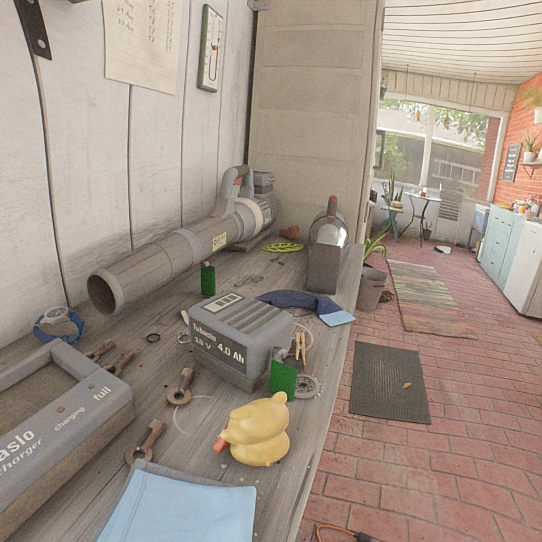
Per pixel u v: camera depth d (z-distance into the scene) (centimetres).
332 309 51.9
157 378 33.4
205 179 81.3
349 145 87.8
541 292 203.9
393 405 130.6
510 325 204.7
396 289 258.7
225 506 18.0
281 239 91.3
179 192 71.1
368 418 124.2
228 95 81.5
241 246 77.4
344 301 55.9
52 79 32.7
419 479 92.1
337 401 134.7
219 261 70.7
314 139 90.7
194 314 33.9
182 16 52.6
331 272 57.9
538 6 196.8
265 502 20.4
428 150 416.5
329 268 58.1
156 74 51.4
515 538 74.0
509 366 155.1
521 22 214.1
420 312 220.8
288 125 91.7
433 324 204.1
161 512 17.5
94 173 44.9
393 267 312.1
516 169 324.1
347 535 74.5
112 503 18.5
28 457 16.5
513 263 243.1
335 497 87.5
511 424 113.3
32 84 30.7
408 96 396.0
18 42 28.7
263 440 22.6
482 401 128.9
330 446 109.8
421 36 257.3
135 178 55.4
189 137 69.4
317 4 73.3
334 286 57.5
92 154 43.3
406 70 373.0
